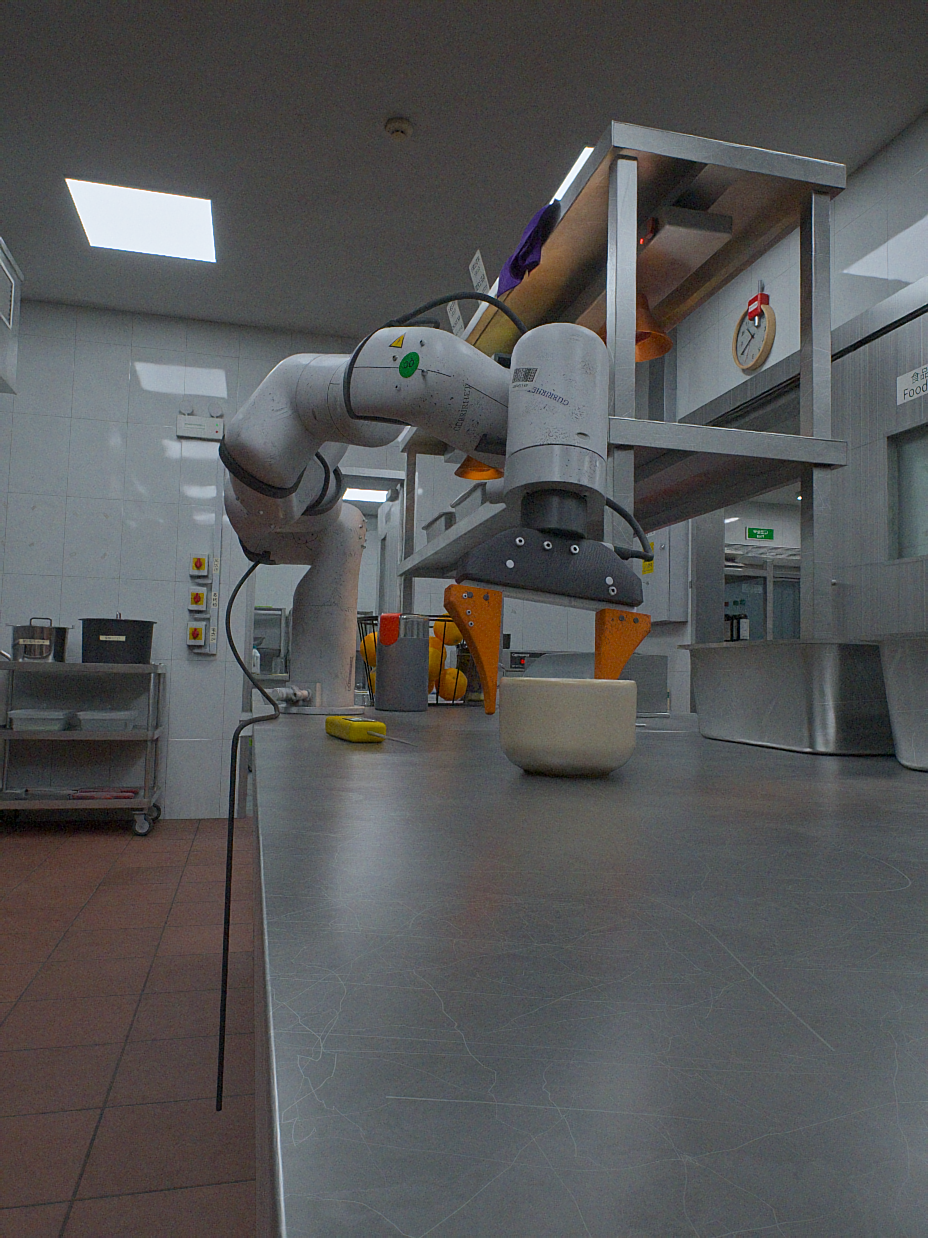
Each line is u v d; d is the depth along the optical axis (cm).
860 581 317.6
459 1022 15.5
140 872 356.6
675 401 478.6
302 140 329.4
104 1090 173.3
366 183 357.4
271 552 124.9
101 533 482.5
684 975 18.2
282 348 513.2
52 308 483.3
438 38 274.7
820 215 121.9
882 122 310.4
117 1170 146.0
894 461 307.1
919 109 302.9
